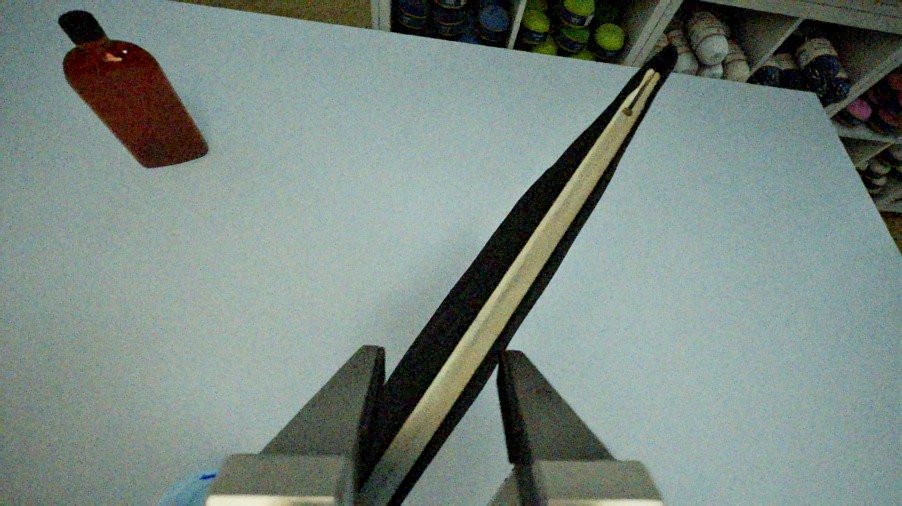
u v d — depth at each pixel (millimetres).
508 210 648
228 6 1936
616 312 595
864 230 744
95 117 612
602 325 582
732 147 792
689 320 607
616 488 84
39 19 681
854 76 1216
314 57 735
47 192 550
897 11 1015
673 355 578
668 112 811
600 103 793
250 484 79
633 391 546
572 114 767
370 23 2031
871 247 728
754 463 527
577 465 88
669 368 568
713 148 783
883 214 1960
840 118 1399
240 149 625
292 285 542
